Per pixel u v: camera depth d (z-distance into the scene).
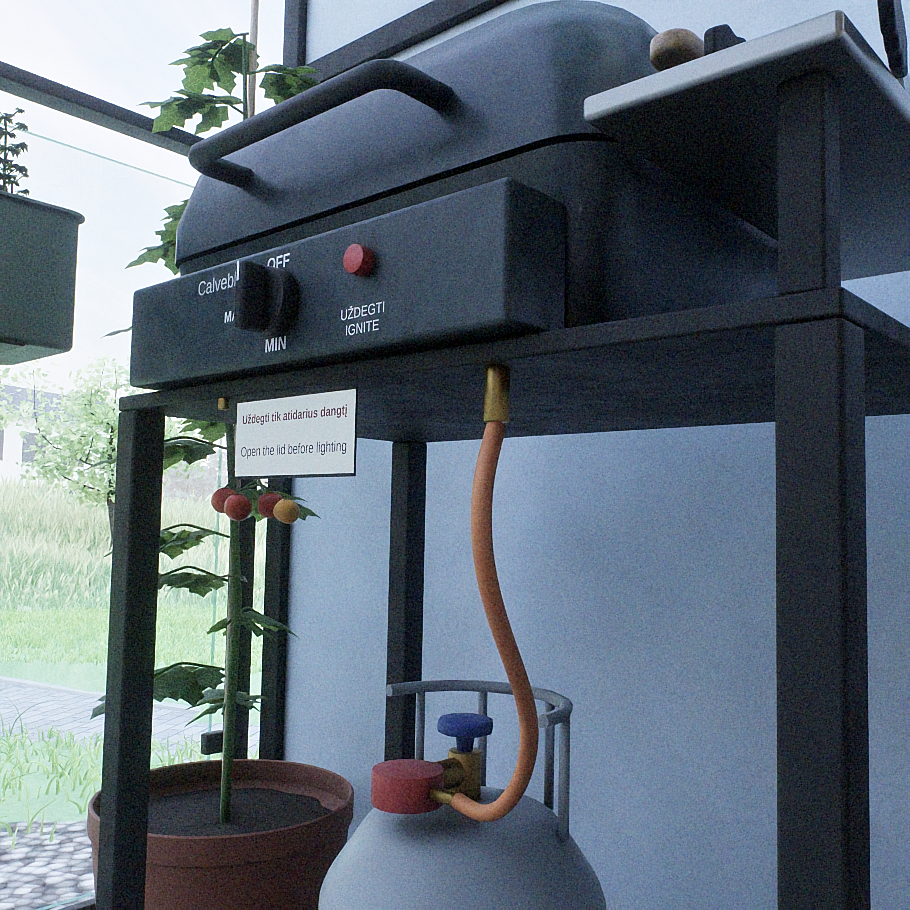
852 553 0.348
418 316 0.482
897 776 0.771
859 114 0.405
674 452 0.932
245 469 0.601
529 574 1.045
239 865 0.914
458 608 1.114
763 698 0.853
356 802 1.213
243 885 0.916
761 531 0.865
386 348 0.510
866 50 0.362
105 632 8.113
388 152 0.561
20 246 0.920
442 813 0.653
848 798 0.338
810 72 0.369
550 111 0.479
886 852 0.773
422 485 0.951
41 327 0.933
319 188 0.604
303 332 0.547
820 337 0.354
